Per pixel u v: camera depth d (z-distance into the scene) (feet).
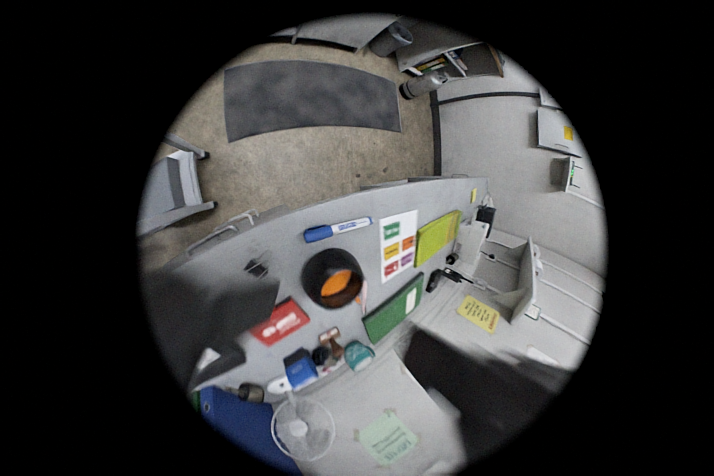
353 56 1.545
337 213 0.752
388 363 1.434
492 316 1.628
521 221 3.146
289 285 0.714
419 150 4.178
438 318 1.865
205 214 1.476
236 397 0.549
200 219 1.429
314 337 0.984
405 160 3.974
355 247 0.924
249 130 1.431
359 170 3.196
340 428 0.788
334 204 0.720
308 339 0.949
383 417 0.886
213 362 0.437
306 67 1.283
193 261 0.337
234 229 0.658
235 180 1.672
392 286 1.421
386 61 1.965
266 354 0.731
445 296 2.188
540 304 1.416
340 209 0.754
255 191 1.994
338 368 1.420
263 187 2.065
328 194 2.971
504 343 1.226
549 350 0.774
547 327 1.048
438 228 1.526
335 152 2.652
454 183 1.541
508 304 1.628
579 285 1.138
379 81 2.257
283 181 2.264
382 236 1.039
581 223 1.300
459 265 2.805
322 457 0.462
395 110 2.958
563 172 1.367
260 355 0.699
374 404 1.024
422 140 4.078
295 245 0.664
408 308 1.817
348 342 1.326
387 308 1.411
